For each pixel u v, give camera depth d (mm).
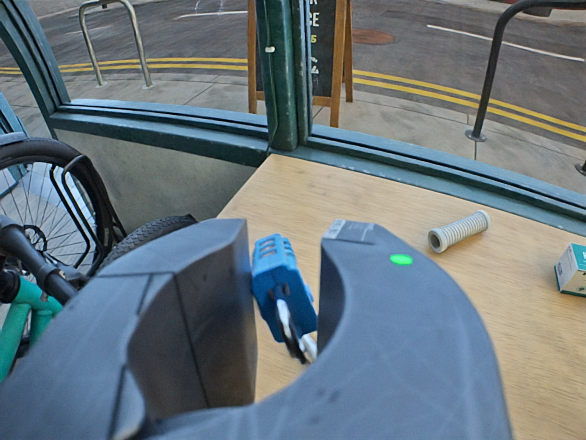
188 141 738
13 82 3545
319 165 621
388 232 94
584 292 378
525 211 514
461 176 563
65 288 270
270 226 518
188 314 70
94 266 1000
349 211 533
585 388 301
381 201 546
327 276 77
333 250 76
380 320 50
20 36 779
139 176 931
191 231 91
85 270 1177
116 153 905
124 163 921
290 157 644
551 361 330
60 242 1291
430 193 555
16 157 666
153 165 864
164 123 785
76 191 1539
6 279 335
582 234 469
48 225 1376
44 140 731
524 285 412
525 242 466
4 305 1054
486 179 552
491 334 369
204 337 78
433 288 59
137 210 1078
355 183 580
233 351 93
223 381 90
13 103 2856
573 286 378
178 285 65
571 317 366
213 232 90
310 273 453
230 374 93
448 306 53
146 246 78
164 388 58
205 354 79
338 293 68
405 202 542
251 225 521
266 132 687
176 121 771
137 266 66
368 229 94
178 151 781
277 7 462
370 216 523
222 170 762
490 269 437
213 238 84
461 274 436
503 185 540
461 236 454
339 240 84
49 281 275
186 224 711
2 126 1568
